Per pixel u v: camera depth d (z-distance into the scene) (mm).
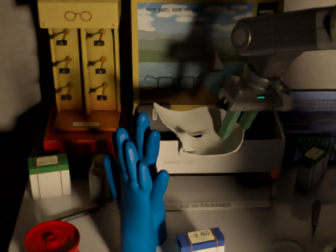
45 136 1446
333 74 1626
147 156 1143
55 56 1452
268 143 1383
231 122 1169
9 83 1611
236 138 1187
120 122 1504
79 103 1525
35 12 1513
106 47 1448
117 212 1358
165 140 1446
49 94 1631
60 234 1209
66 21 1334
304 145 1580
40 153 1482
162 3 1363
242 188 1437
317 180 1443
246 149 1389
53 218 1338
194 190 1429
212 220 1337
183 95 1483
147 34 1400
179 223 1328
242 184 1450
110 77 1488
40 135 1552
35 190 1381
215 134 1221
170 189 1431
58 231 1214
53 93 1630
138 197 1083
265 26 977
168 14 1376
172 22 1386
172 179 1465
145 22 1385
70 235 1201
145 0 1358
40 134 1556
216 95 1486
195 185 1445
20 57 1574
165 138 1449
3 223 1851
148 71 1447
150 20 1382
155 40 1408
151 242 1169
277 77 1086
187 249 1146
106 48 1449
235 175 1478
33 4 1503
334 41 873
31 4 1503
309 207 1379
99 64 1470
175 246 1265
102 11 1322
